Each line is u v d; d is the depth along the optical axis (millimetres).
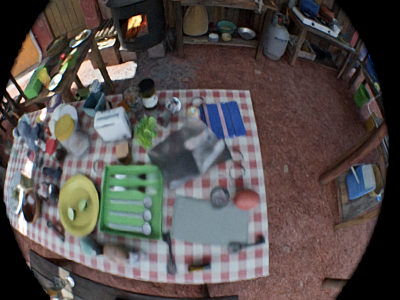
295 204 1297
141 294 706
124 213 585
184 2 1370
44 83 842
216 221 578
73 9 1820
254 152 677
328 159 1442
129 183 632
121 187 618
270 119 1618
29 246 1070
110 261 518
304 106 1690
